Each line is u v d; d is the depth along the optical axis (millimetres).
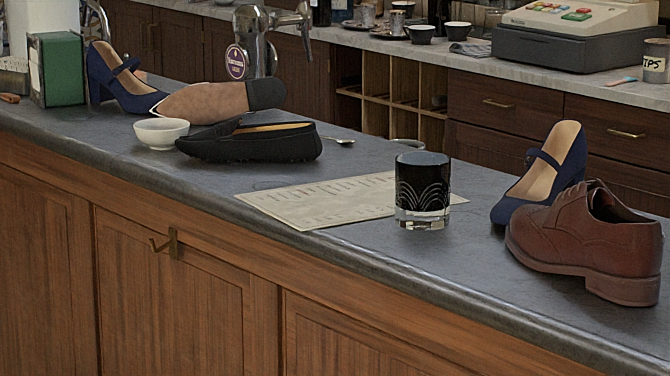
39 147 2610
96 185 2456
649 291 1634
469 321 1733
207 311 2255
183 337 2332
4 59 2869
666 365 1471
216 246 2174
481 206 2054
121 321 2499
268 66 2868
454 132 4333
